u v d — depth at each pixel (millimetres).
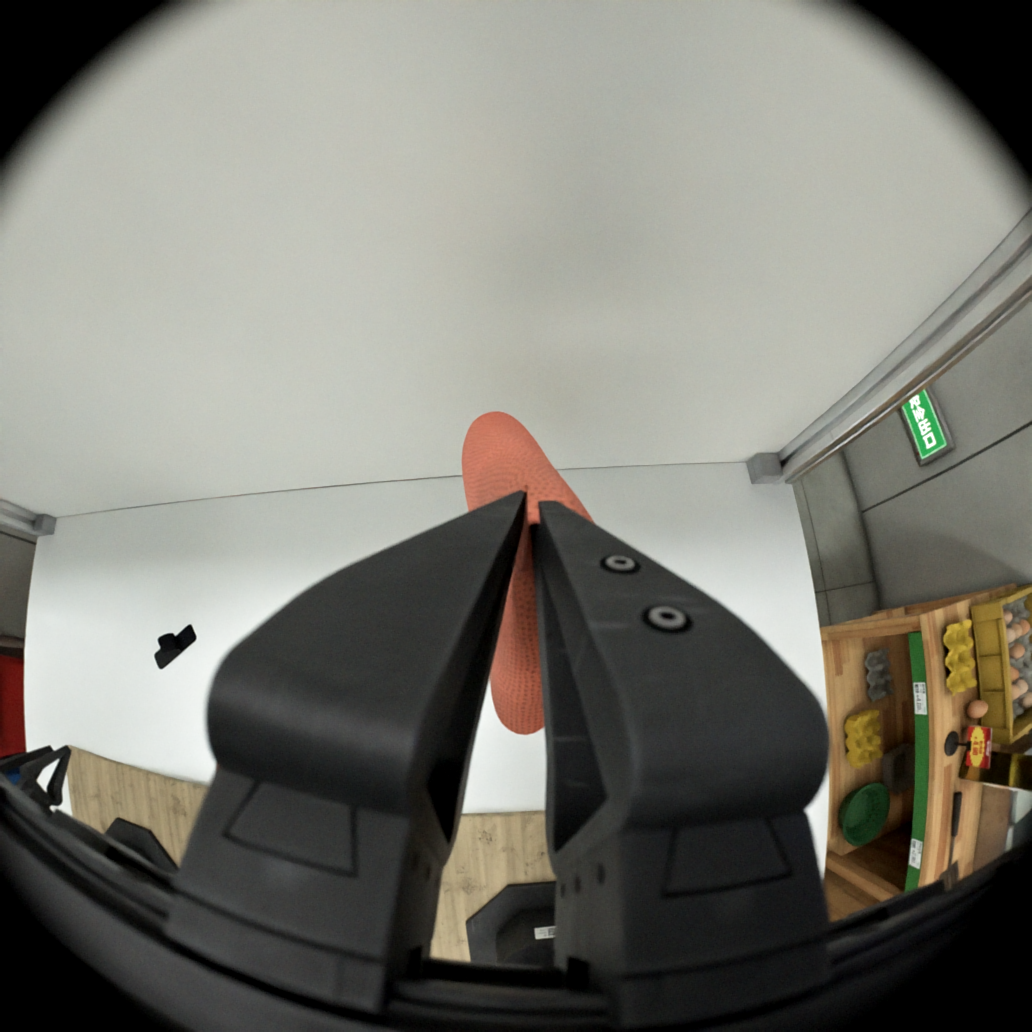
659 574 56
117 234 161
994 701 533
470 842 443
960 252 179
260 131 137
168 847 419
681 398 424
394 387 381
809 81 110
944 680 607
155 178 139
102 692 502
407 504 587
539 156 176
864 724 929
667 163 176
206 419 385
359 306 276
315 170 168
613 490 587
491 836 445
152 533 583
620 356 355
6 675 611
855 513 1360
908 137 117
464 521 73
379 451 505
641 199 202
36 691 493
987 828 453
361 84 127
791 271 243
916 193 150
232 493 589
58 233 139
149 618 541
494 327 313
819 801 445
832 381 378
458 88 136
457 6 96
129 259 182
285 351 310
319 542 573
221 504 594
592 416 457
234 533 580
